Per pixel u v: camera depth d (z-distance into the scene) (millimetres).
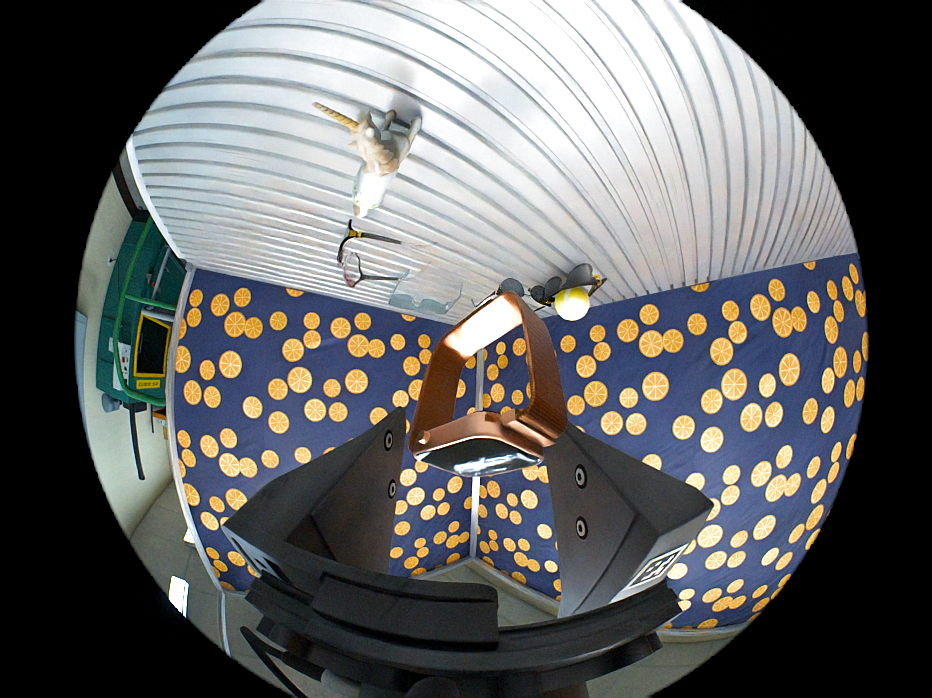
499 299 124
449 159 201
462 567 1646
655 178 177
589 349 591
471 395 865
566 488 71
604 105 116
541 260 396
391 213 286
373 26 52
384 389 659
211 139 82
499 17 57
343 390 581
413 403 713
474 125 161
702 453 317
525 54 85
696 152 118
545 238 333
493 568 650
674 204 203
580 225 300
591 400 562
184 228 184
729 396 296
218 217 205
